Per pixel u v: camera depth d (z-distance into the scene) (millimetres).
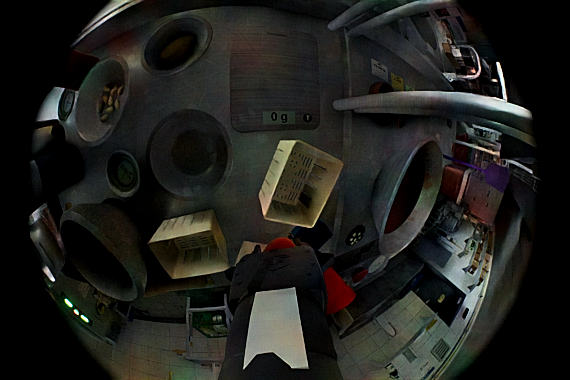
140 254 185
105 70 89
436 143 308
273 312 75
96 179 175
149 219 257
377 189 388
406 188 416
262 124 257
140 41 114
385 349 1032
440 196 769
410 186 423
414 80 345
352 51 258
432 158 376
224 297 1482
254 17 175
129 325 992
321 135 318
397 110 212
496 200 2048
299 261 160
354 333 1421
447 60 376
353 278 1848
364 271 1956
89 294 463
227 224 323
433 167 397
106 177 173
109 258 184
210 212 284
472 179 3194
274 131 285
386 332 1233
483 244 1765
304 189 340
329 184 276
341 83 286
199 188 245
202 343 1249
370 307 1238
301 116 272
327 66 262
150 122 199
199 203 287
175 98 202
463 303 980
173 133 211
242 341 56
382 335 1258
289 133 296
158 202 255
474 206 3169
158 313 1384
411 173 400
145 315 1324
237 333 63
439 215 2910
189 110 183
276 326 64
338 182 378
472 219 2941
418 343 877
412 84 348
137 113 181
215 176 249
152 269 292
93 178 170
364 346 1185
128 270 141
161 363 692
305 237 371
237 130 247
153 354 764
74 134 108
